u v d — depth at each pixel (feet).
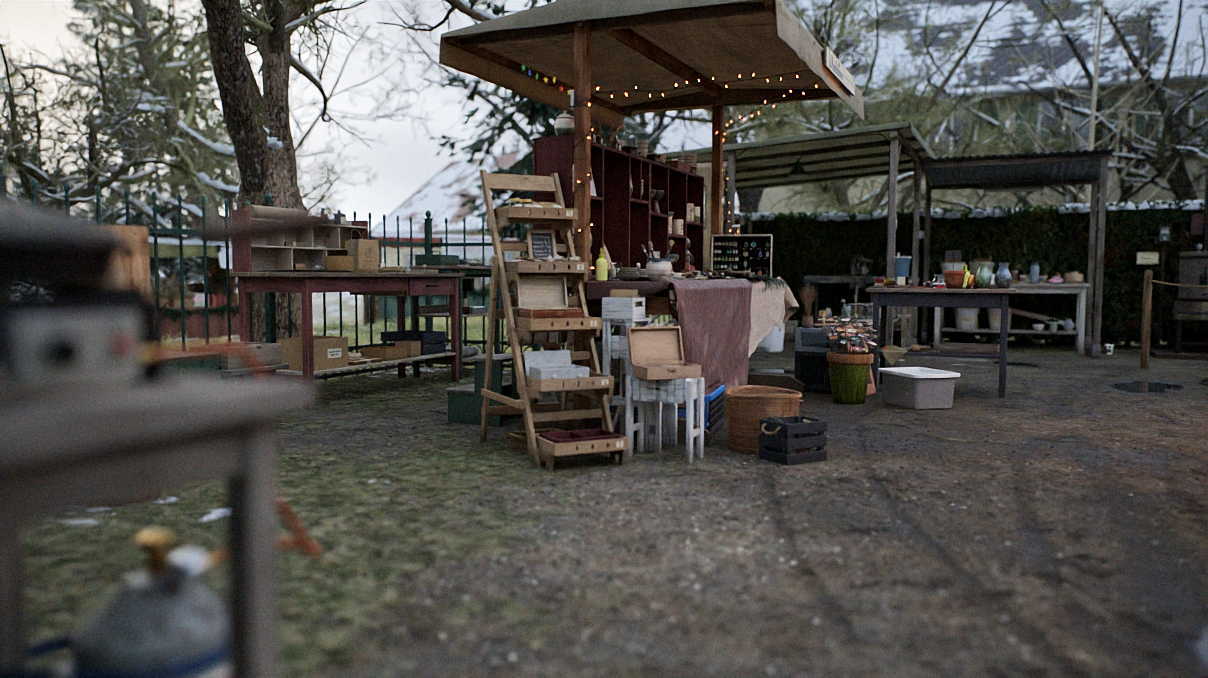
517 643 7.144
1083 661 6.921
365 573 8.794
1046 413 19.167
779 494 11.983
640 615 7.731
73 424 2.984
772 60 18.488
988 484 12.654
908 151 30.249
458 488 12.161
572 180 15.979
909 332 33.832
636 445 15.339
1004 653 7.039
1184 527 10.616
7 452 2.798
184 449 3.542
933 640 7.265
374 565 9.032
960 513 11.108
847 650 7.053
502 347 26.786
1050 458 14.483
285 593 8.204
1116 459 14.455
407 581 8.566
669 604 7.990
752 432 14.573
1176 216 34.787
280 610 7.771
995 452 14.929
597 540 9.882
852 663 6.821
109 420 3.098
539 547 9.624
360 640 7.205
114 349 3.606
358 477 12.847
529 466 13.547
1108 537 10.170
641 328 14.423
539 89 19.847
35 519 3.026
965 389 23.073
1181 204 34.835
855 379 20.182
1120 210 35.653
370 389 22.391
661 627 7.474
